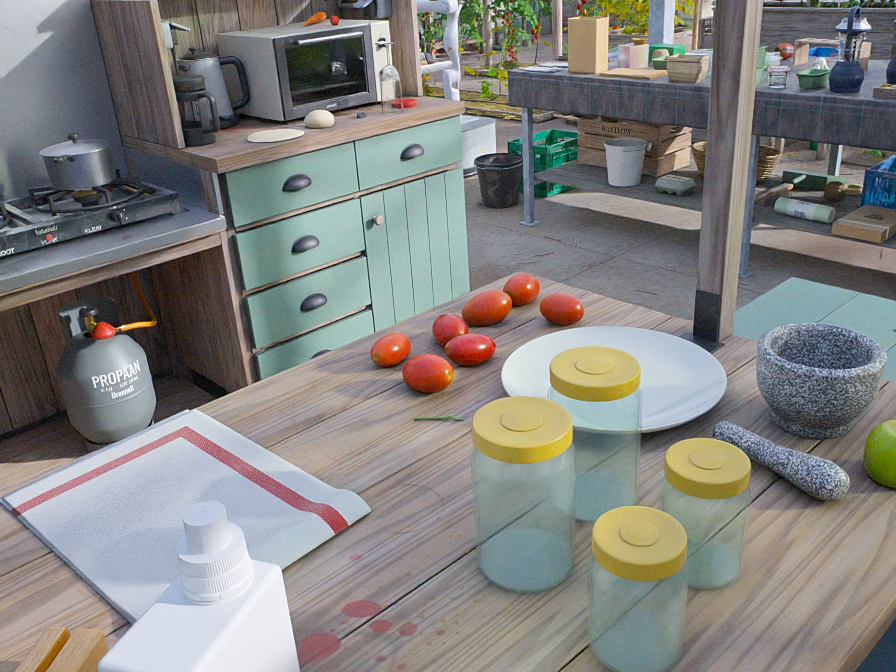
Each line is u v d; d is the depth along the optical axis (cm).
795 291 208.3
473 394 106.6
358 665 67.8
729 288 112.8
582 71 397.7
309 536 81.2
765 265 374.7
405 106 279.5
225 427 102.0
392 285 287.8
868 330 186.6
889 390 101.0
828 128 314.3
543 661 67.0
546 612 71.8
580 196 489.1
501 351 117.0
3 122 245.9
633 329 114.8
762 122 332.2
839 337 95.8
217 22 281.8
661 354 110.2
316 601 74.8
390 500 87.5
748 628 68.7
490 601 73.4
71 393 246.3
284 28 277.0
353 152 261.5
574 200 482.7
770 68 333.0
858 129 306.6
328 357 118.8
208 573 56.9
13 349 265.7
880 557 75.2
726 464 70.5
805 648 66.5
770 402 93.1
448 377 105.4
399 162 275.1
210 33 281.2
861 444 91.2
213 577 57.0
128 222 231.3
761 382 93.5
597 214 456.5
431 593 74.7
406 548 80.5
